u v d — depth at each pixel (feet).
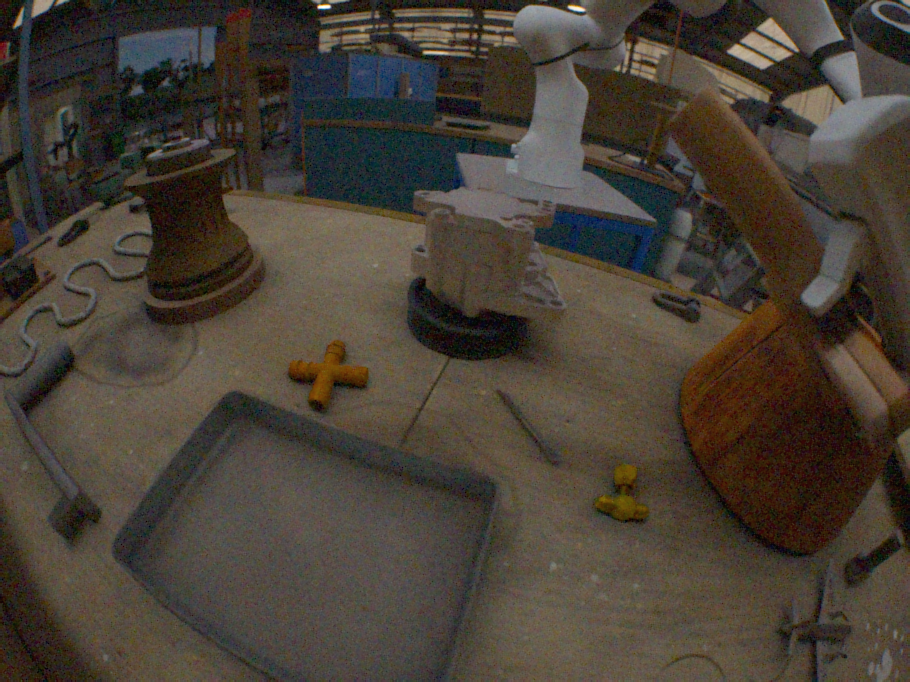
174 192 0.872
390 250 1.579
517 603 0.573
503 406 0.958
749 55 22.507
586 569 0.630
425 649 0.484
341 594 0.542
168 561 0.497
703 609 0.535
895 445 0.702
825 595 0.454
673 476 0.814
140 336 0.984
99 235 1.629
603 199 2.331
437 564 0.613
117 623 0.356
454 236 0.919
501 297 1.014
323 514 0.661
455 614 0.537
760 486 0.645
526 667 0.475
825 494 0.522
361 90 11.632
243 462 0.715
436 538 0.655
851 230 0.298
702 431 0.834
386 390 0.958
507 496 0.756
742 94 30.017
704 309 1.533
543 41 1.743
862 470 0.464
